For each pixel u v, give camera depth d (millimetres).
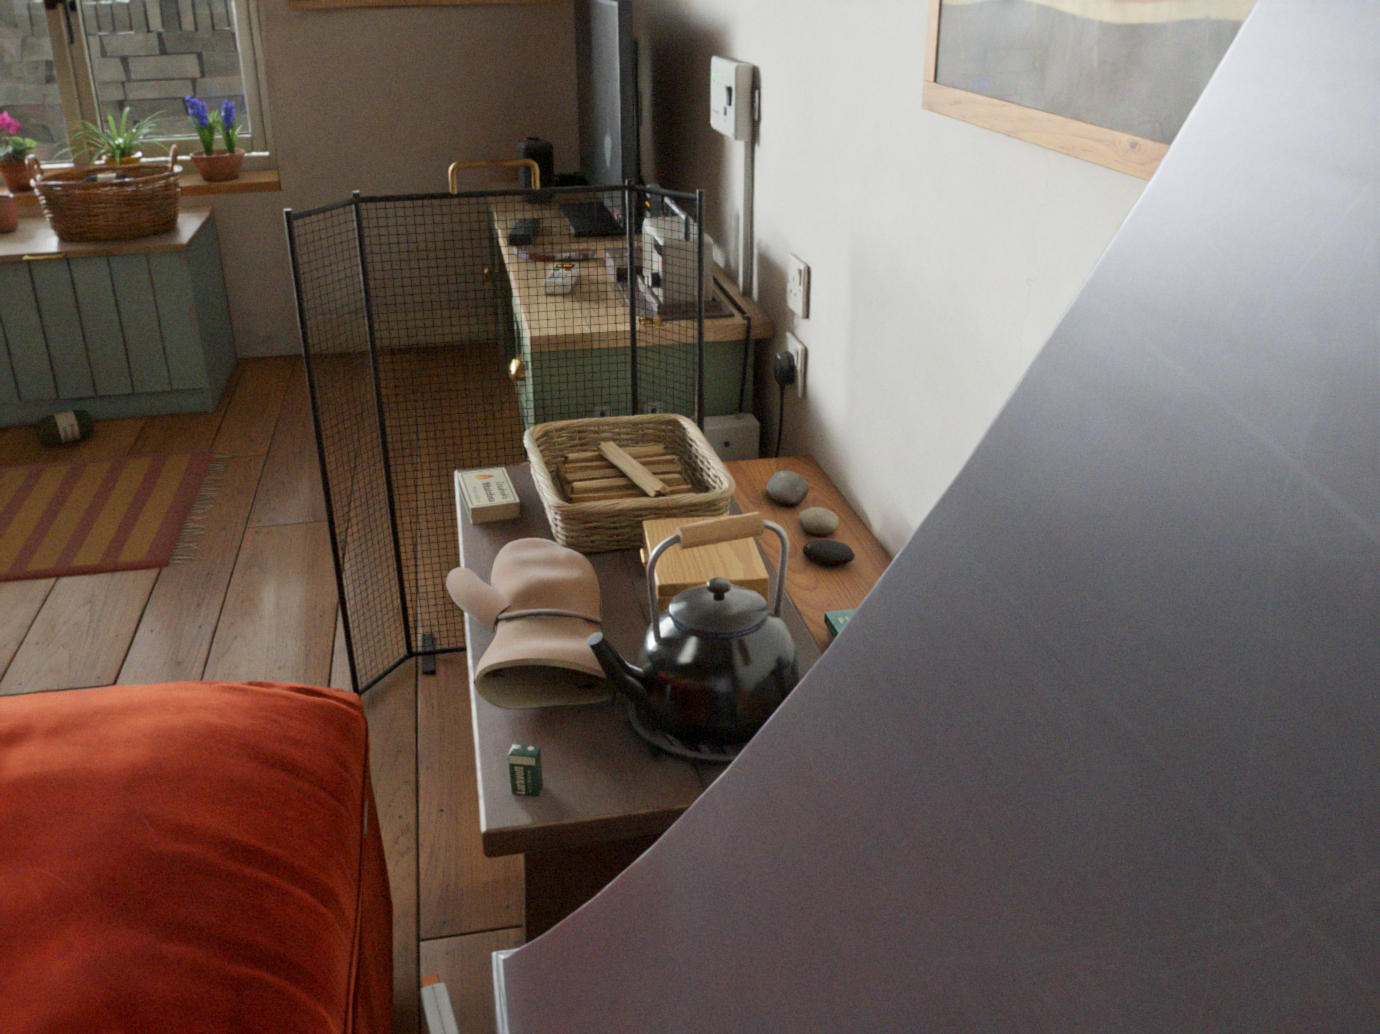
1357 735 69
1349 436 72
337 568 1828
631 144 2406
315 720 1205
